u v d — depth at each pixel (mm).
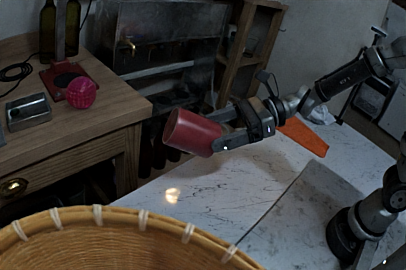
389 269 267
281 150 839
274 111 506
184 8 989
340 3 1270
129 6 792
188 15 1032
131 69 1374
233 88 2091
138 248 211
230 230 546
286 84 1754
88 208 167
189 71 1510
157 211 544
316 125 1050
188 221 542
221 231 539
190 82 1535
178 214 551
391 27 3047
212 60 1365
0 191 422
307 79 1629
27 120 478
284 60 1700
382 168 906
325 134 1006
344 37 1343
